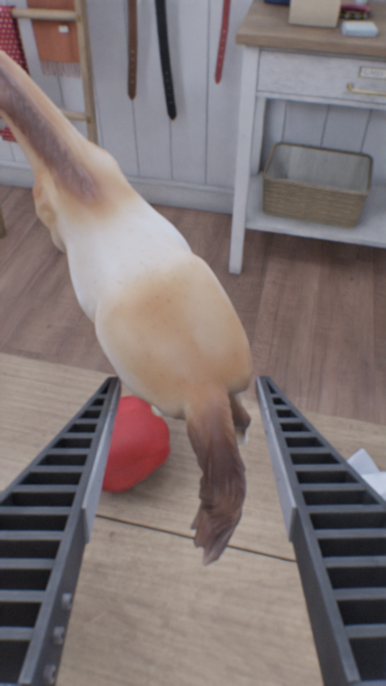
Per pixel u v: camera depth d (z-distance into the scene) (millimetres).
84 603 396
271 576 409
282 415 173
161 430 439
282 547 425
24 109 180
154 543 427
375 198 1755
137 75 1744
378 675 98
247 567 414
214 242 1942
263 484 463
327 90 1284
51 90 1858
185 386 172
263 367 1538
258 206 1721
